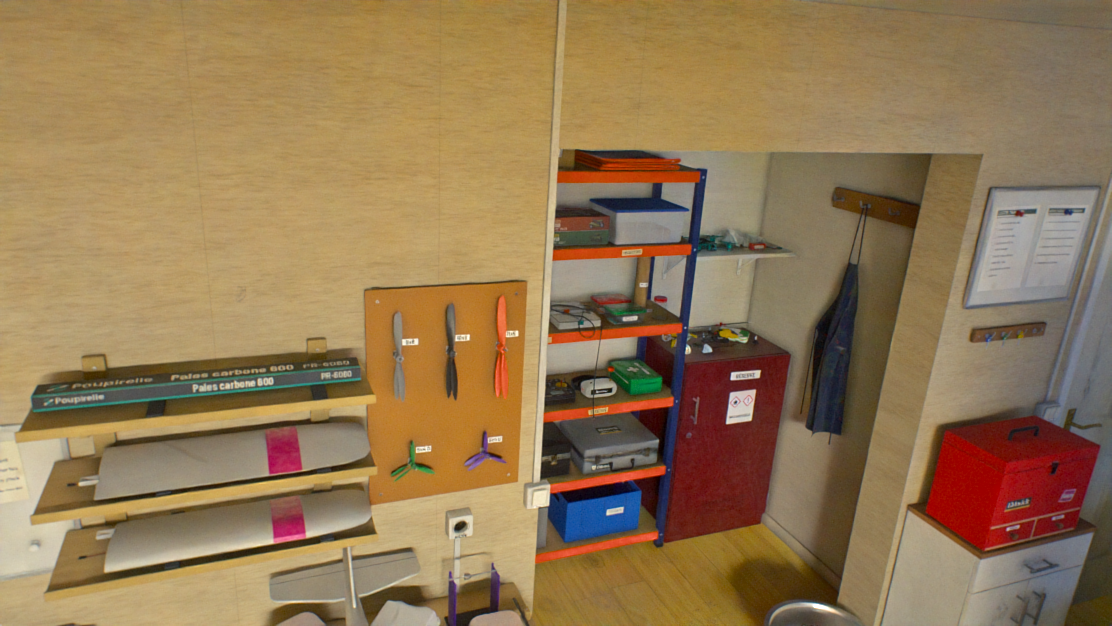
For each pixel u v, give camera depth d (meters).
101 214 1.615
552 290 3.654
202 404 1.619
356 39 1.690
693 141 2.089
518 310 2.017
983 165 2.523
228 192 1.692
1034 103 2.519
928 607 2.886
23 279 1.600
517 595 2.274
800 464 3.835
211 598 1.987
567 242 3.210
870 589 3.112
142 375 1.636
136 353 1.728
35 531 1.761
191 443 1.744
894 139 2.349
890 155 3.174
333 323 1.874
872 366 3.346
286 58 1.651
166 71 1.577
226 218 1.708
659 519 3.834
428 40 1.747
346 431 1.846
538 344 2.110
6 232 1.563
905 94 2.310
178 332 1.747
